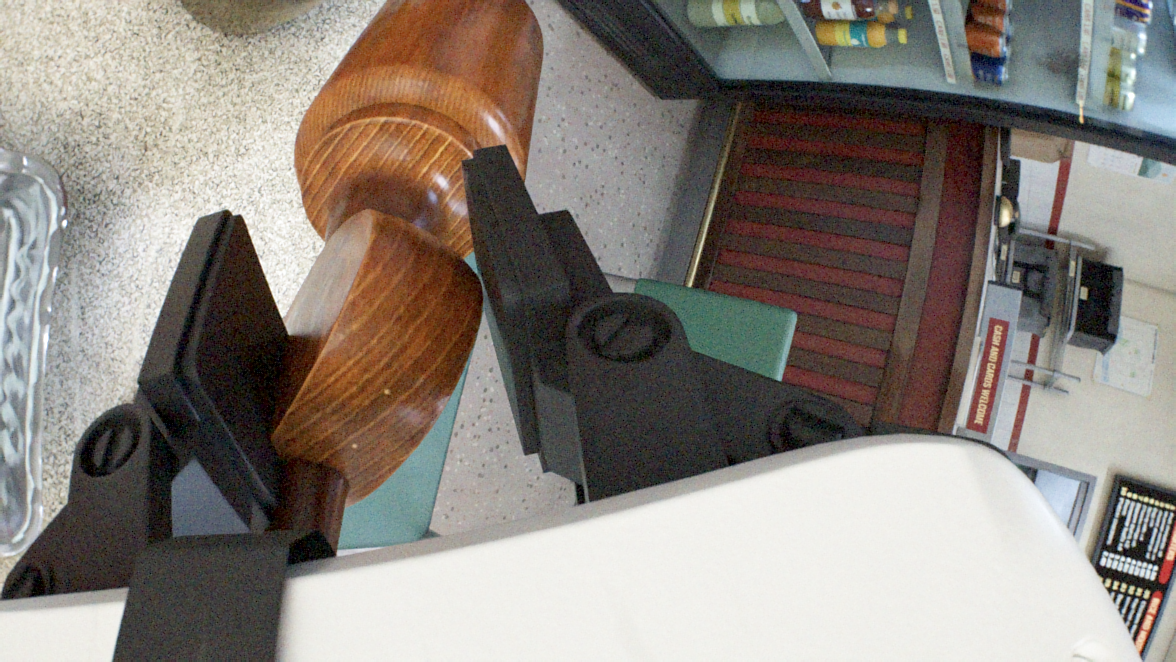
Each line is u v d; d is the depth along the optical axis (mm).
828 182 1545
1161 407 2232
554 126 1396
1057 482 5935
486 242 73
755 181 1671
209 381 64
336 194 122
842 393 1433
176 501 58
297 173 135
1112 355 2480
